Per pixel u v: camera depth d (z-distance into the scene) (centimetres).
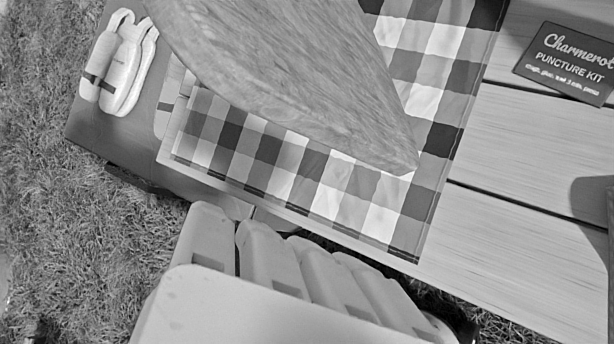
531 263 46.2
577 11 47.4
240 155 67.1
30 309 227.5
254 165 65.6
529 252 46.5
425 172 53.0
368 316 11.7
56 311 218.4
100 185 216.3
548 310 44.9
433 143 53.0
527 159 47.8
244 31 23.7
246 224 16.7
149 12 20.6
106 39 163.9
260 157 65.2
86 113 177.8
